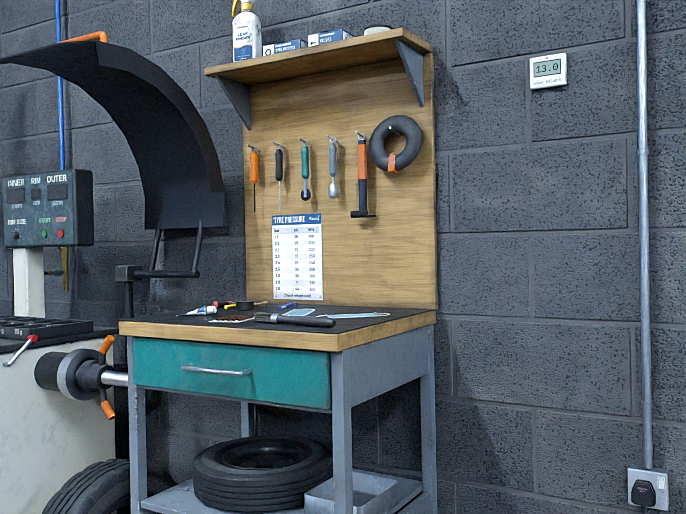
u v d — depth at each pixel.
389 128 1.840
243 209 2.226
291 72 2.025
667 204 1.561
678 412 1.560
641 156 1.558
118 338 2.565
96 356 1.980
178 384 1.655
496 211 1.774
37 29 2.773
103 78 2.041
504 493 1.781
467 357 1.825
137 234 2.493
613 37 1.615
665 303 1.569
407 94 1.879
